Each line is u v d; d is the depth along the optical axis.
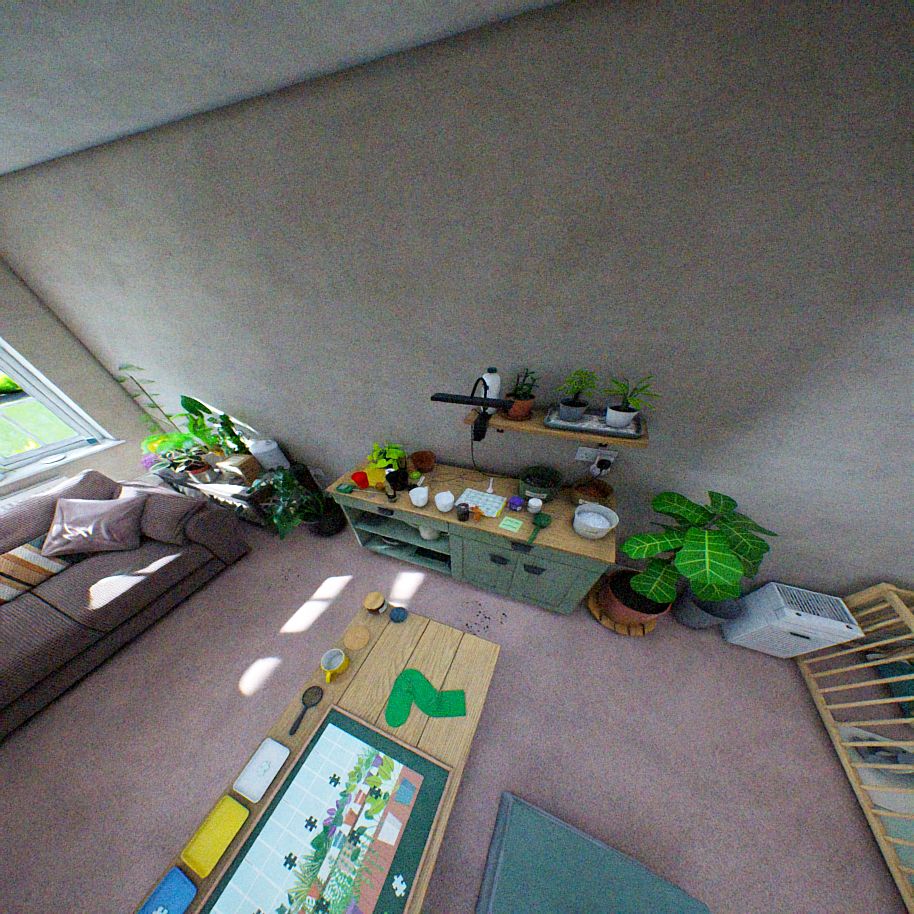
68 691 1.418
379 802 0.826
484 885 0.865
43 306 1.982
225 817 0.815
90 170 1.184
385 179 0.868
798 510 1.125
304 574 1.933
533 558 1.278
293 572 1.949
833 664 1.412
